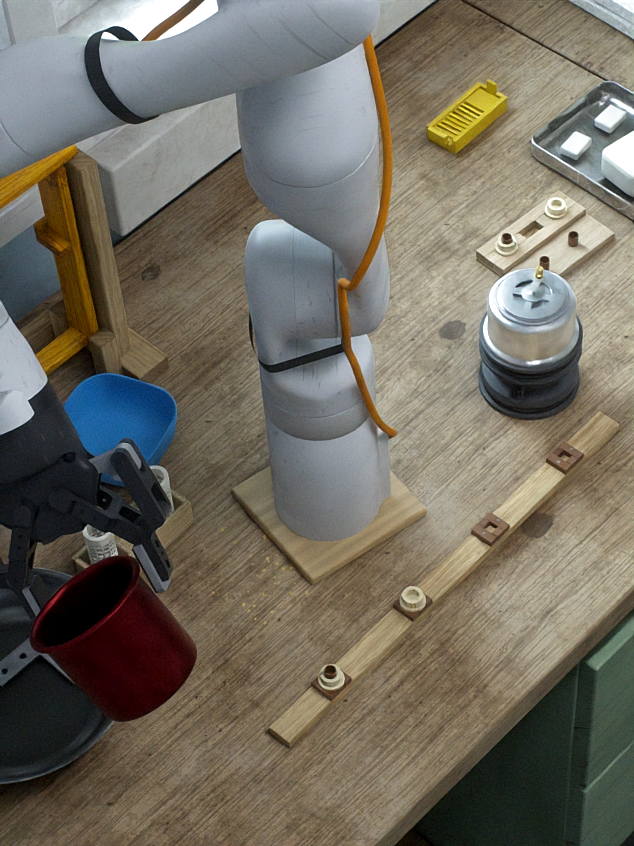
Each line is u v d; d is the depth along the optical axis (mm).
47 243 1814
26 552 1416
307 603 1779
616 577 1777
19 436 1365
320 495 1752
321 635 1759
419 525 1822
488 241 2004
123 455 1383
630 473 1843
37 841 1657
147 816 1665
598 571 1781
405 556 1803
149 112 1253
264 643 1758
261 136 1358
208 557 1815
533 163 2083
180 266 2027
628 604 1780
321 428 1681
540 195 2056
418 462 1864
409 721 1703
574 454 1838
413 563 1798
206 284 2010
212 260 2029
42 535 1416
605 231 2010
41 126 1263
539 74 2161
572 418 1884
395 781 1671
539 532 1810
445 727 1698
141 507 1396
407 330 1959
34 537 1417
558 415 1887
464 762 1690
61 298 2011
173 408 1869
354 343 1674
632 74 2153
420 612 1750
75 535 1838
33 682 1743
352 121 1354
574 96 2138
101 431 1901
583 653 1762
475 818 2261
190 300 1999
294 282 1564
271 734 1704
